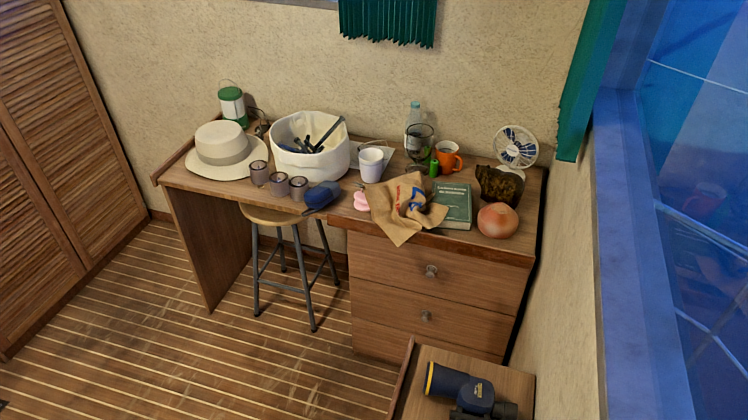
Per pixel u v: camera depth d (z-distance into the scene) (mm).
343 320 2138
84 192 2163
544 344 1046
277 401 1857
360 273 1636
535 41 1465
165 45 1897
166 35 1866
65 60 1951
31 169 1899
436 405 1009
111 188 2302
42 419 1815
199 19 1776
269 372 1949
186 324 2126
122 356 2009
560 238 1125
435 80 1641
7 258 1888
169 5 1779
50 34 1870
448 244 1418
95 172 2199
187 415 1819
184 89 2007
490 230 1420
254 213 1742
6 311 1926
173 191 1738
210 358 1998
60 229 2078
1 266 1867
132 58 1989
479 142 1738
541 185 1772
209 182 1651
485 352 1699
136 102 2139
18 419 1817
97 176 2214
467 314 1599
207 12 1748
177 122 2139
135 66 2011
